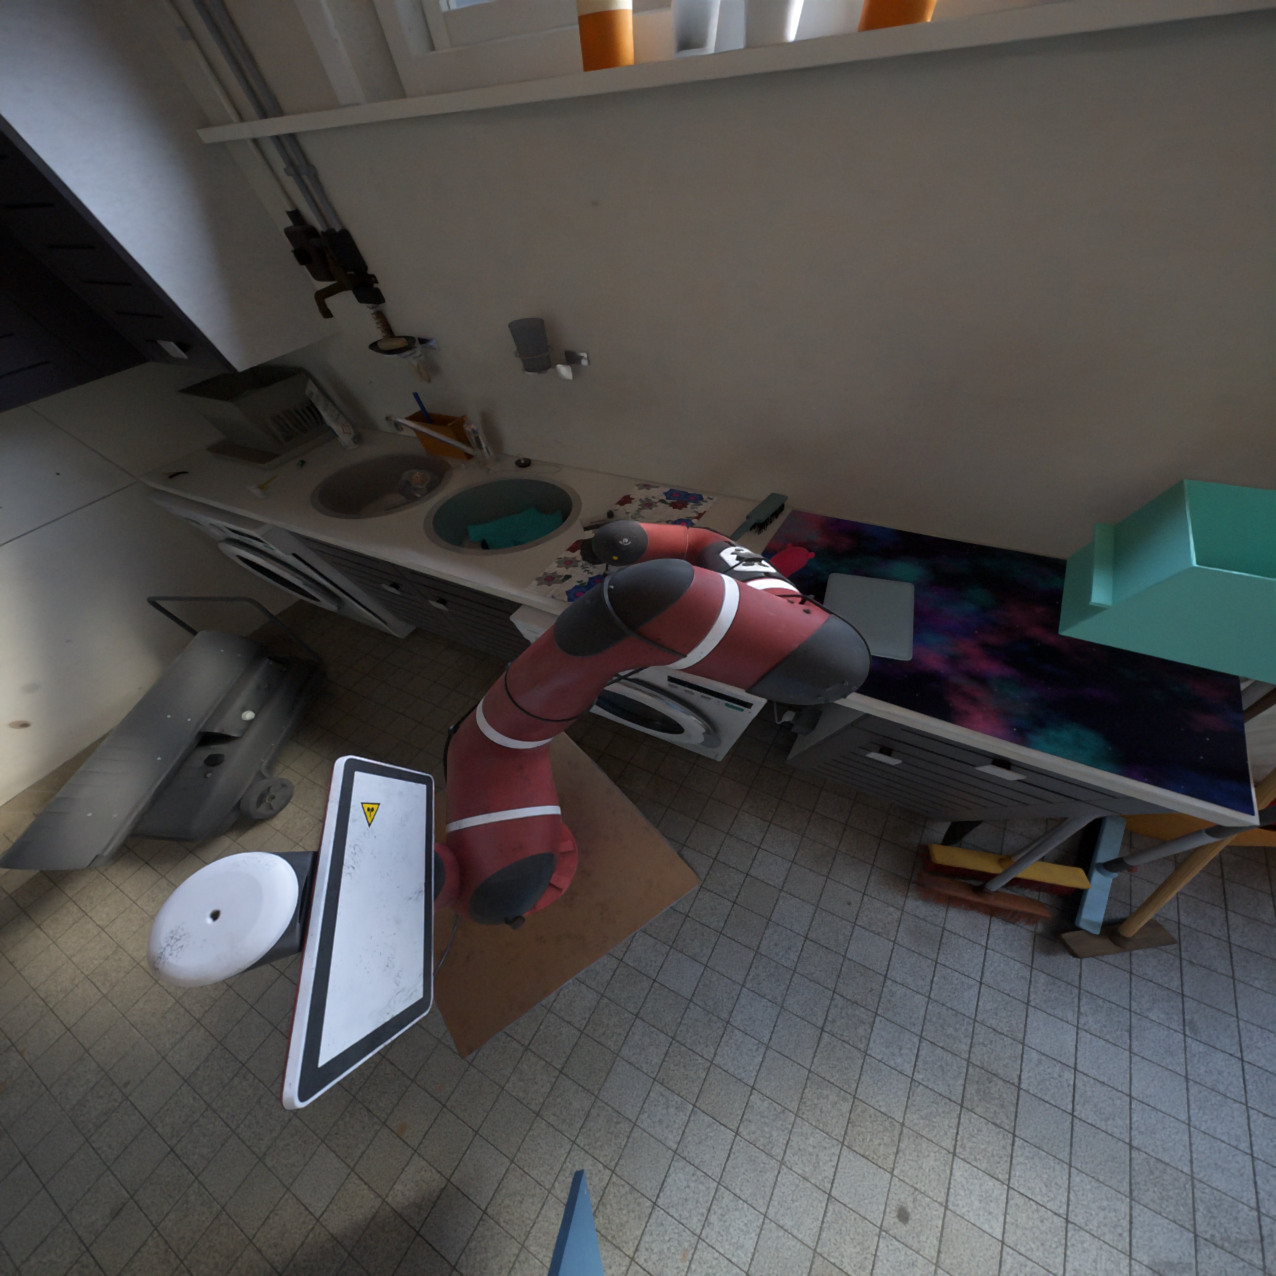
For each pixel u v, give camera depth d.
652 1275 0.880
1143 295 0.535
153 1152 1.044
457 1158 0.999
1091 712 0.678
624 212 0.674
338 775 0.348
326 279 0.975
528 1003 0.650
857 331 0.688
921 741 0.806
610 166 0.633
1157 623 0.497
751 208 0.611
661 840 0.775
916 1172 0.933
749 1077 1.041
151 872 1.448
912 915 1.212
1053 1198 0.898
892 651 0.749
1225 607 0.448
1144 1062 1.005
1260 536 0.524
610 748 1.589
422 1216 0.950
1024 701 0.698
